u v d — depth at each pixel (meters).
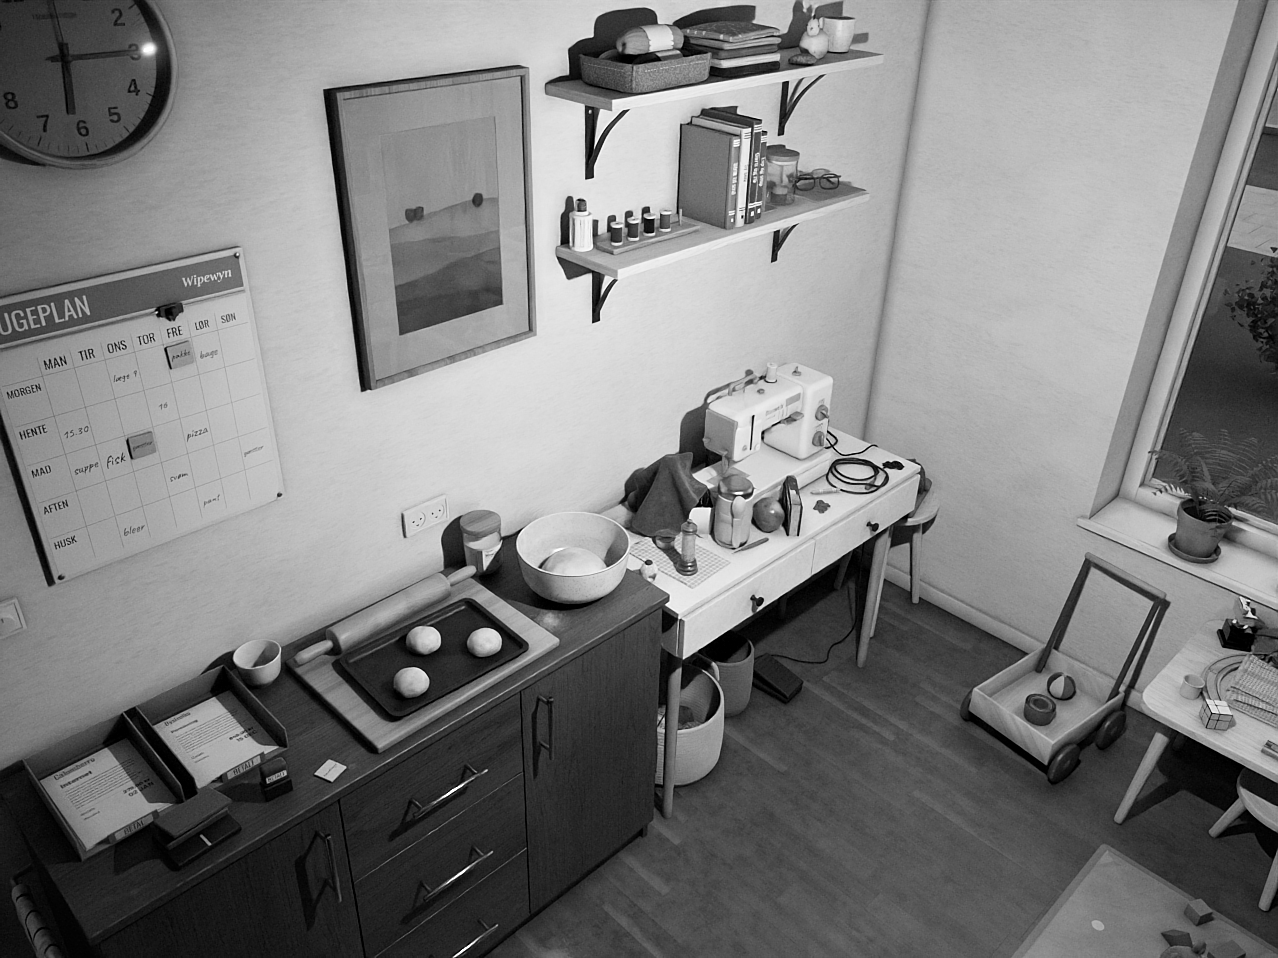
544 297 2.343
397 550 2.319
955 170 3.072
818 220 2.973
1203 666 2.752
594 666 2.276
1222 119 2.657
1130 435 3.128
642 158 2.395
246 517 2.014
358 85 1.843
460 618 2.229
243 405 1.906
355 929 2.041
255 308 1.865
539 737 2.231
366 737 1.933
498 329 2.260
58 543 1.762
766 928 2.546
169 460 1.846
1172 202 2.680
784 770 2.986
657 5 2.256
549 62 2.112
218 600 2.041
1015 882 2.682
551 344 2.414
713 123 2.405
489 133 2.056
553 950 2.479
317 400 2.027
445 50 1.938
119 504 1.812
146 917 1.666
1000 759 3.047
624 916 2.563
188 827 1.674
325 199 1.881
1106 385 2.968
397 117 1.900
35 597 1.783
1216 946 2.536
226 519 1.972
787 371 2.827
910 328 3.367
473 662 2.109
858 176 3.030
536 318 2.312
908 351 3.402
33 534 1.740
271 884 1.833
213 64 1.660
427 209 2.021
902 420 3.513
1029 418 3.175
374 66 1.851
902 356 3.426
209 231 1.755
